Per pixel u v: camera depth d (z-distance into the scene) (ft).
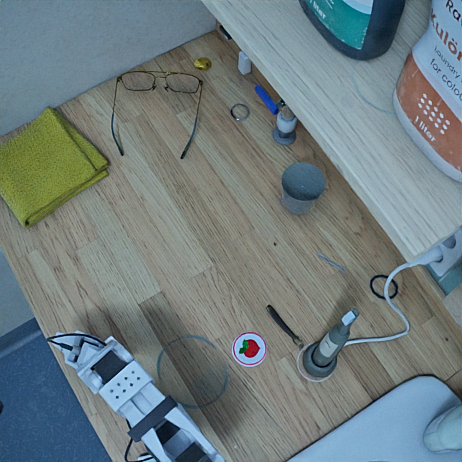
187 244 3.052
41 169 3.133
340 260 3.028
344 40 1.689
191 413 2.739
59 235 3.064
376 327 2.899
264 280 2.985
